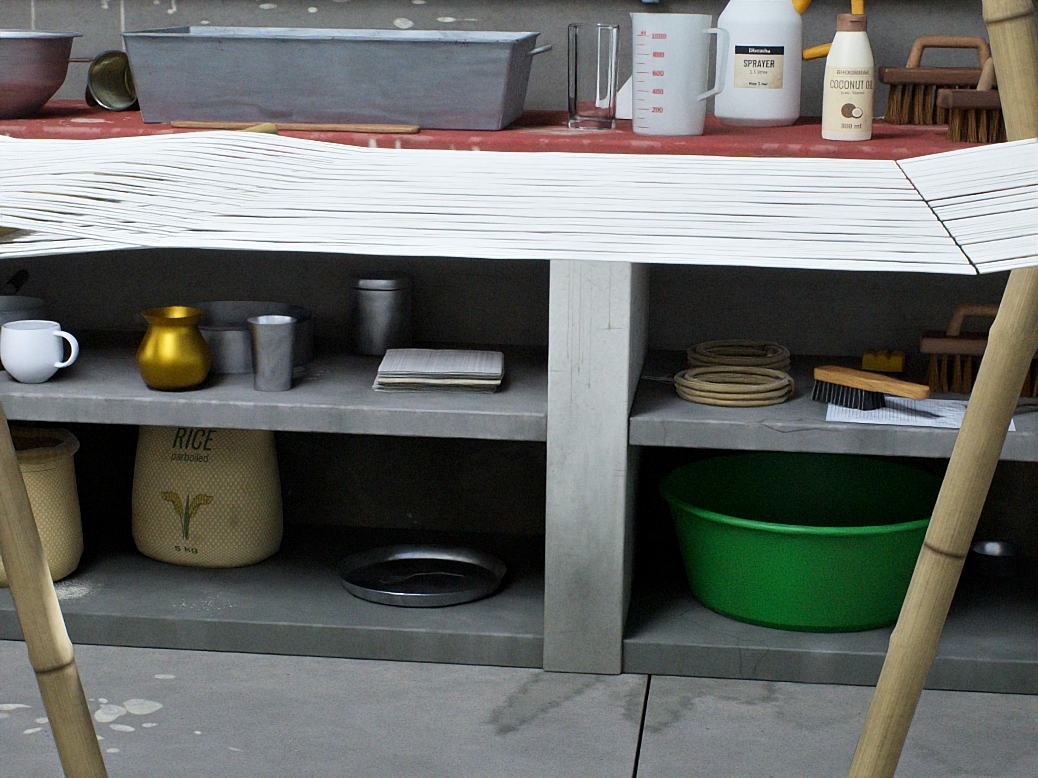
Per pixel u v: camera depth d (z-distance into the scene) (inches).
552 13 121.56
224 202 45.30
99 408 109.01
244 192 49.22
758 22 110.21
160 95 106.57
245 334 115.32
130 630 111.55
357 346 121.67
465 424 106.81
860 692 106.46
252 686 106.01
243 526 119.27
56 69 108.89
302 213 43.92
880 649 107.44
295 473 129.63
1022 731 101.28
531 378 115.47
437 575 119.32
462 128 105.60
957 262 37.96
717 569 110.92
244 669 108.56
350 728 100.35
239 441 119.31
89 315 129.00
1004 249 38.74
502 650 109.25
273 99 106.03
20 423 131.10
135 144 57.35
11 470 67.89
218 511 118.92
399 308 121.09
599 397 105.25
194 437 119.81
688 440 105.58
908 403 109.84
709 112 121.71
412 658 109.96
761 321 124.03
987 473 62.13
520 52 108.02
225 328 115.01
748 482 122.73
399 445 128.42
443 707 103.40
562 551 107.26
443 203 46.02
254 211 44.04
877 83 120.20
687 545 112.93
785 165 56.72
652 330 124.94
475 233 41.00
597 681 107.53
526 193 48.46
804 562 107.79
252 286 127.33
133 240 38.73
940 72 112.95
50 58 108.05
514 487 128.12
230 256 127.09
